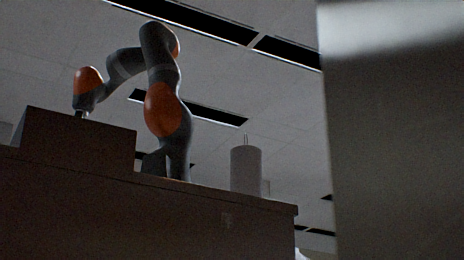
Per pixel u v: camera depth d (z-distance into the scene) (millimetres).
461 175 293
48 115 1818
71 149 1809
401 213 325
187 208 1921
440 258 293
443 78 319
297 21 4088
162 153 2105
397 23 365
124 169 1868
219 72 4668
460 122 302
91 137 1858
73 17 4066
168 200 1899
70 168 1782
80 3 3933
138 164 6264
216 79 4760
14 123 5457
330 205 7336
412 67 344
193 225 1906
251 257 1962
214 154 6031
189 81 4790
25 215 1661
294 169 6354
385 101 359
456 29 319
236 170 2200
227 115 5307
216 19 4085
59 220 1701
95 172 1816
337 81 410
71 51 4426
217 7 3962
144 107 2250
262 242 2008
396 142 341
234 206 2013
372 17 390
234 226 1980
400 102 346
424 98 329
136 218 1820
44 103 5123
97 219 1758
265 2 3912
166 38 2470
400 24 362
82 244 1705
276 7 3957
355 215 360
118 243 1759
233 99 5041
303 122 5402
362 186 360
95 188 1795
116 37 4266
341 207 374
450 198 296
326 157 6076
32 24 4138
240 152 2226
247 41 4310
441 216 299
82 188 1775
